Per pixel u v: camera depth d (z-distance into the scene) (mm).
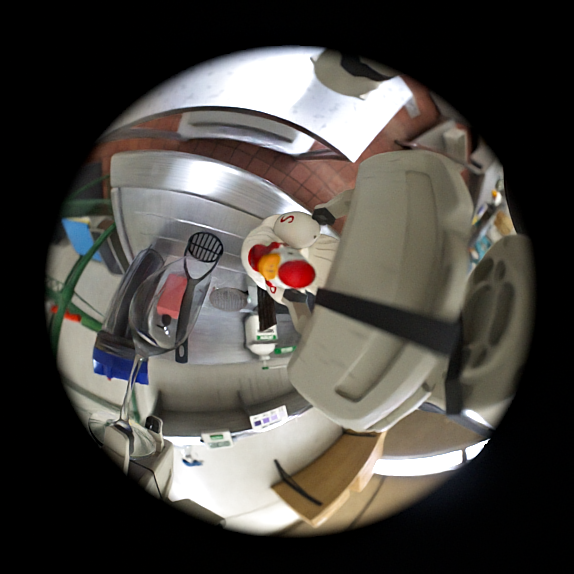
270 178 649
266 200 170
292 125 95
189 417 172
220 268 306
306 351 67
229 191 136
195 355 390
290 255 84
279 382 591
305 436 399
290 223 103
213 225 192
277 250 91
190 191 105
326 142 136
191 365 364
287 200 178
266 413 269
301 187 759
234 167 106
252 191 149
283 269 75
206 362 407
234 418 262
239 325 627
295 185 737
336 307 54
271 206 183
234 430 181
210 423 185
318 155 265
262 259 79
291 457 244
